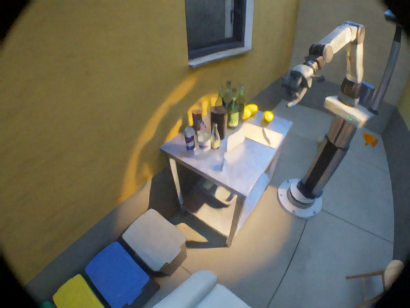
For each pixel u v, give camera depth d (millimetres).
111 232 989
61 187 635
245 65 1581
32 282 538
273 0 1515
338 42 512
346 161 2040
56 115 530
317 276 1072
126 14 575
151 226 1063
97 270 816
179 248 977
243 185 813
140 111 856
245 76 1673
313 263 1161
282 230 1425
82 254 833
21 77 372
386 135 2260
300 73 524
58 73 478
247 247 1334
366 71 2193
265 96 2464
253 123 1230
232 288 1089
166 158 1106
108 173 833
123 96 743
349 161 2037
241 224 1302
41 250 593
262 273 1158
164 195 1334
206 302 736
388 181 1696
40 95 453
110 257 888
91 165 735
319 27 2317
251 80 1831
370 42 1890
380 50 1838
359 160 2038
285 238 1365
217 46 1251
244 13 1327
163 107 976
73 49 484
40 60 405
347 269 1053
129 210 1063
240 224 1303
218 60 1211
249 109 1297
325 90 2858
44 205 581
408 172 1319
